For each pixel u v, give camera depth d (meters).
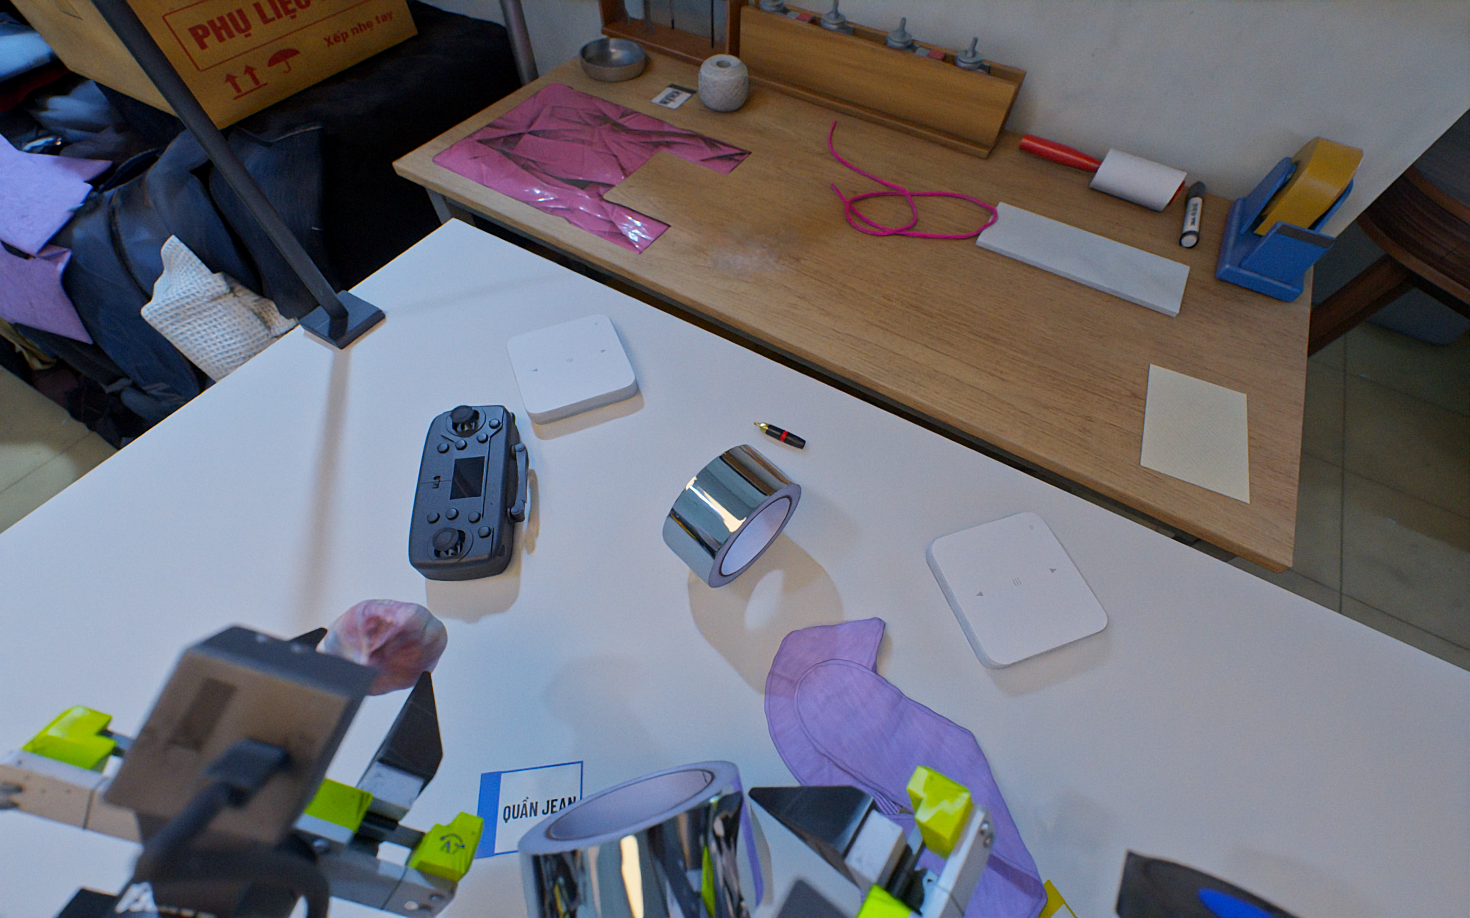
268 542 0.485
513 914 0.358
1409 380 1.695
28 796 0.201
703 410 0.576
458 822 0.259
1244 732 0.430
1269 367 0.649
